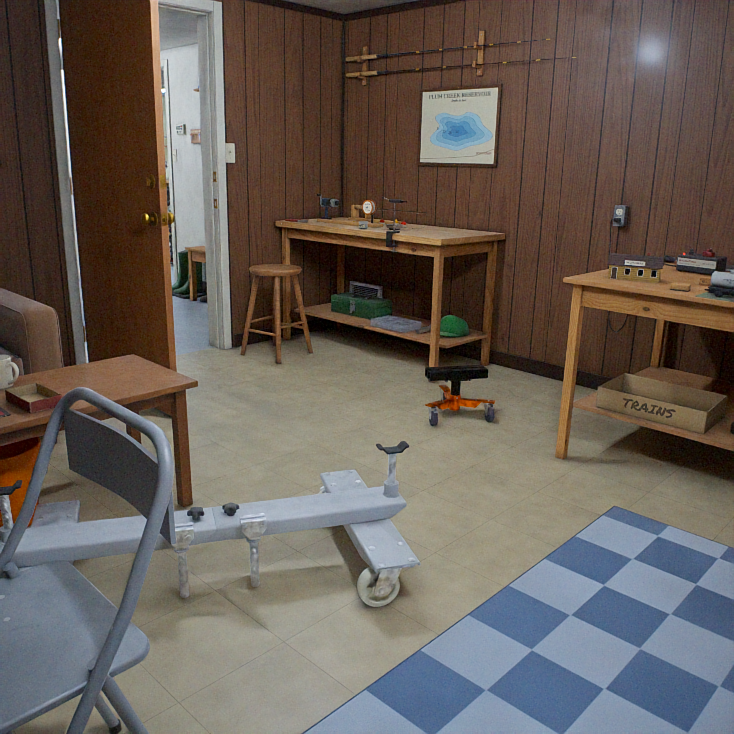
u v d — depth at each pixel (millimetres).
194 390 3628
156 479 1010
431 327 3773
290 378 3867
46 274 3520
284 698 1543
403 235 3747
